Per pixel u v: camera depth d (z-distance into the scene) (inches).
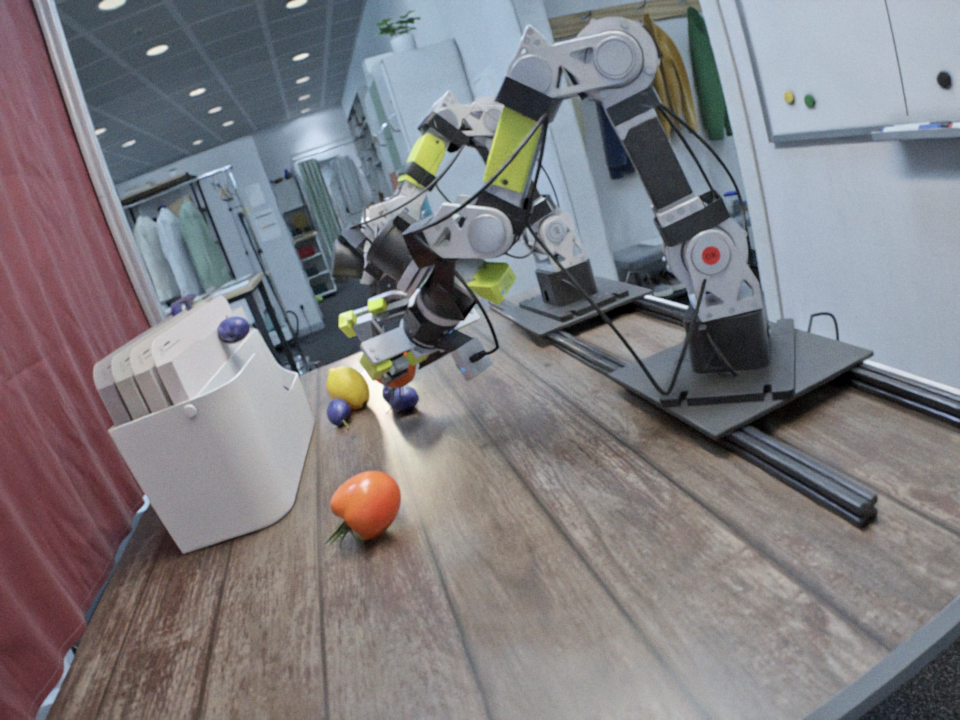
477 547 19.20
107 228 39.34
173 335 24.42
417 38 150.35
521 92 19.58
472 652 14.82
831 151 44.89
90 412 28.80
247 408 23.81
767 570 14.17
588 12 119.20
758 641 12.23
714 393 21.06
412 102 123.61
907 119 35.87
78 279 32.41
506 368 34.35
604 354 29.57
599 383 28.47
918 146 36.41
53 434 24.44
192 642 18.13
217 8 148.61
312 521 24.06
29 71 31.90
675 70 124.20
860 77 38.22
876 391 19.41
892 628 10.99
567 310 36.61
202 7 143.41
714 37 51.54
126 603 21.49
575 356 32.22
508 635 15.05
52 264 29.24
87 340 31.27
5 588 16.87
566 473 21.85
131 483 30.51
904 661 10.82
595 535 17.94
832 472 15.59
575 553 17.43
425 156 33.13
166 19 140.74
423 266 22.85
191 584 21.75
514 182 21.15
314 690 14.86
